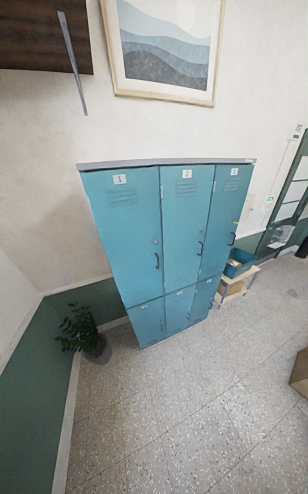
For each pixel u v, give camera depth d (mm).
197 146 863
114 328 1565
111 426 850
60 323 1141
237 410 854
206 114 776
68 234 851
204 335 1378
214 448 721
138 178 450
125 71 551
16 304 744
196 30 551
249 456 675
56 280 986
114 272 624
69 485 641
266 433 741
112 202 460
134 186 460
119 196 459
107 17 442
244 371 1050
